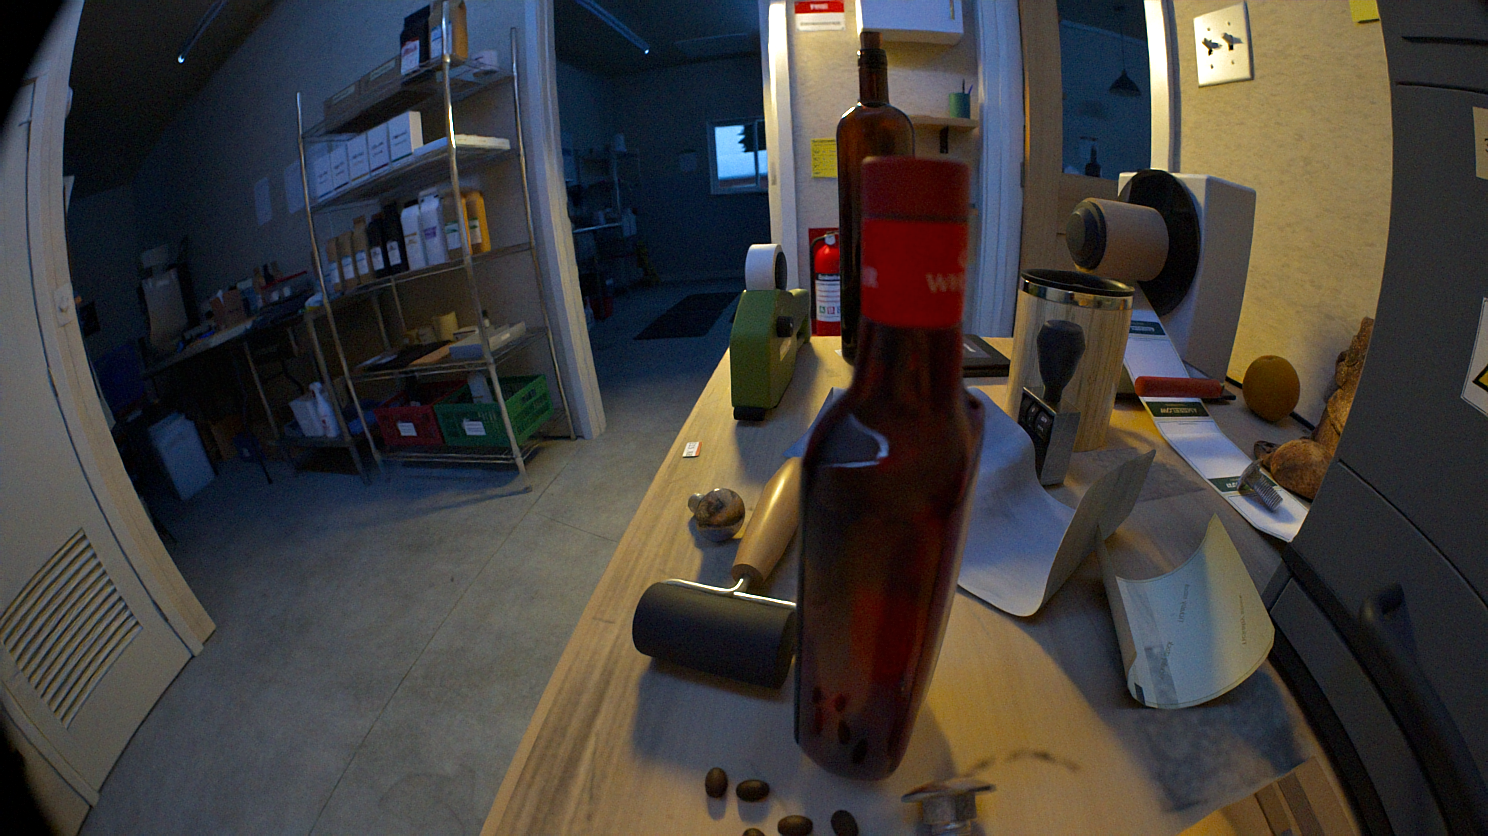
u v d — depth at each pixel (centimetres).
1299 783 6.3
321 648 91.8
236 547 125.5
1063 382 25.8
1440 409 5.3
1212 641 14.2
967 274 162.7
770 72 146.2
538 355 191.3
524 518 153.7
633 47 402.4
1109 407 30.4
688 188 565.1
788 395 43.7
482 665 97.1
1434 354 5.4
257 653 82.8
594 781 13.5
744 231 586.9
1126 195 43.5
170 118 111.7
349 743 68.9
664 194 570.2
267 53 113.2
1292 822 5.4
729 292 505.0
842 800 12.9
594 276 441.1
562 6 270.8
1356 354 19.4
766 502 24.6
